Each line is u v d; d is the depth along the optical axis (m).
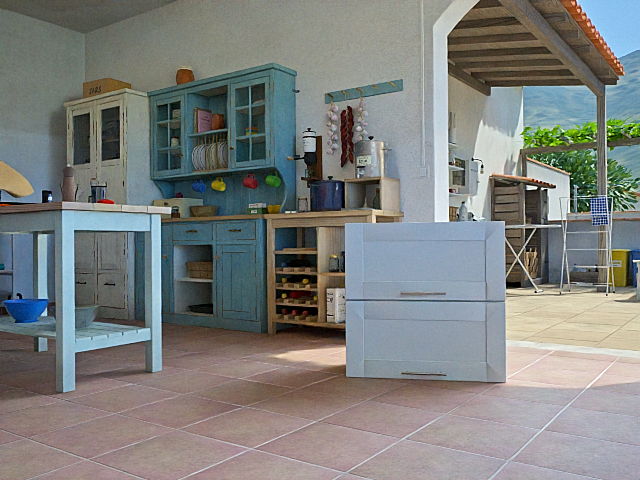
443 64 4.246
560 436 2.036
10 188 3.192
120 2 5.641
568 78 7.934
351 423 2.201
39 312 3.371
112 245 5.354
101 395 2.641
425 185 4.142
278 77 4.610
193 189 5.170
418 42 4.172
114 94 5.299
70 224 2.728
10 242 5.796
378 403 2.472
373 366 2.933
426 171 4.127
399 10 4.258
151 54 5.829
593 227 9.249
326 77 4.625
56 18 6.026
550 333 4.305
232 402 2.507
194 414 2.335
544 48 6.570
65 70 6.284
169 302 4.995
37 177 6.024
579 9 5.573
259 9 5.022
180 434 2.091
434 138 4.111
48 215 2.775
